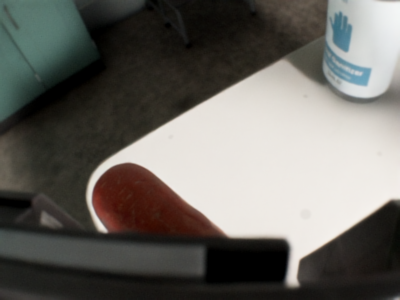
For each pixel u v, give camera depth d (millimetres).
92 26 1773
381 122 329
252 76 399
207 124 373
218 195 324
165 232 142
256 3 1695
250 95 384
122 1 1756
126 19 1850
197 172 343
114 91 1523
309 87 374
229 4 1732
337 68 321
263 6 1669
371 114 337
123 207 151
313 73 384
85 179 1285
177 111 1377
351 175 306
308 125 346
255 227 299
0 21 1130
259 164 334
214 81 1428
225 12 1695
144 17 1820
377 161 307
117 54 1675
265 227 297
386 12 237
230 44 1542
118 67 1613
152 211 147
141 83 1513
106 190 156
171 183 342
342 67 314
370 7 239
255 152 342
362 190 295
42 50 1329
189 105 1382
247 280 50
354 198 293
